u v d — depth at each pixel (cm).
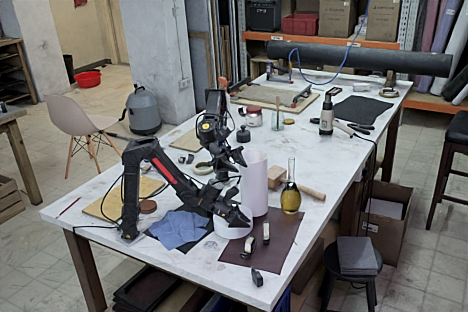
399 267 262.5
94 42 681.6
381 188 285.9
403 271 259.3
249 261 150.3
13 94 536.1
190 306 204.9
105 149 425.4
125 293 219.7
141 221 174.2
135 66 461.8
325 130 236.6
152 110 437.6
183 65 454.8
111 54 696.2
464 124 263.4
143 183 197.9
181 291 225.4
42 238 302.6
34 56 532.5
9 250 292.4
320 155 218.2
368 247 205.7
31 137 458.8
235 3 544.7
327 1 430.4
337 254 208.8
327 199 182.7
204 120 150.1
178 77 451.6
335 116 261.5
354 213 246.4
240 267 148.0
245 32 486.3
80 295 252.8
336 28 438.5
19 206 330.1
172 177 148.4
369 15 415.9
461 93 402.2
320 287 240.4
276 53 335.8
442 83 426.2
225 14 471.0
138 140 147.4
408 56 289.7
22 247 294.6
